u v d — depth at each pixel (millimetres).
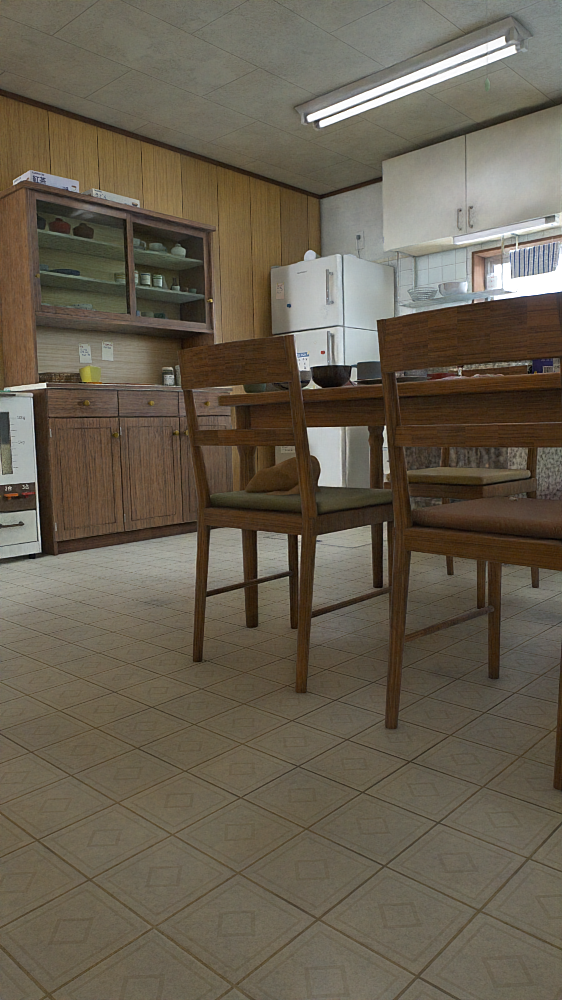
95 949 883
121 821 1174
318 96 3990
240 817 1178
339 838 1110
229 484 4557
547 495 3214
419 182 4708
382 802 1213
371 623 2305
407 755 1383
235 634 2222
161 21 3205
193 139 4545
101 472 3863
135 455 4019
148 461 4087
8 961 865
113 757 1406
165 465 4177
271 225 5357
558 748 1233
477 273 4928
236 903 964
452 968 837
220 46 3433
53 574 3223
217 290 4998
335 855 1067
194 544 3956
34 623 2406
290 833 1128
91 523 3833
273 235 5377
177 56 3515
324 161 4988
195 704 1667
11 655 2066
